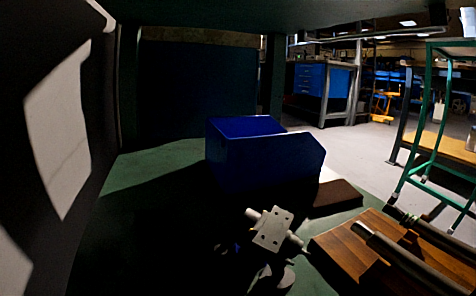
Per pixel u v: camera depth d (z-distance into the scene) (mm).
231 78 800
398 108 3746
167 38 699
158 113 739
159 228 209
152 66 705
